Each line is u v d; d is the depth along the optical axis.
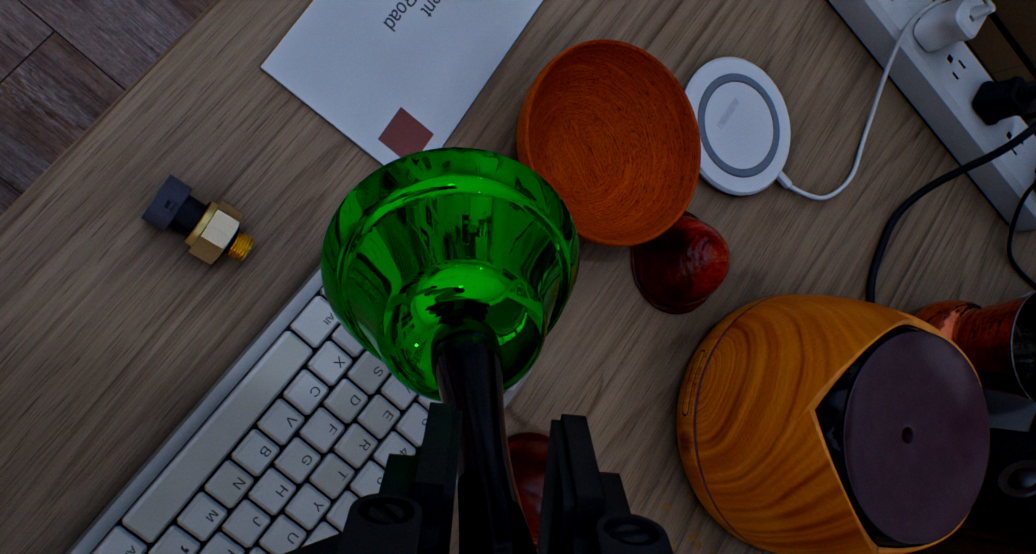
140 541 0.427
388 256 0.250
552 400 0.559
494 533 0.178
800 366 0.512
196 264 0.470
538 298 0.249
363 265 0.258
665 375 0.598
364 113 0.513
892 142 0.707
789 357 0.521
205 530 0.438
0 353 0.428
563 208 0.276
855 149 0.688
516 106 0.559
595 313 0.577
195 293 0.469
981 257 0.747
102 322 0.448
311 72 0.500
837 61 0.685
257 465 0.451
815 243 0.665
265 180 0.488
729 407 0.537
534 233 0.261
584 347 0.571
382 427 0.479
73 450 0.439
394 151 0.520
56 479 0.435
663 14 0.614
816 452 0.494
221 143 0.479
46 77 1.111
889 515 0.504
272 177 0.490
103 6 1.145
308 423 0.463
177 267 0.465
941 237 0.726
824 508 0.499
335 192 0.505
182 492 0.435
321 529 0.461
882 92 0.705
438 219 0.250
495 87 0.553
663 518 0.591
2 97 1.089
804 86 0.668
